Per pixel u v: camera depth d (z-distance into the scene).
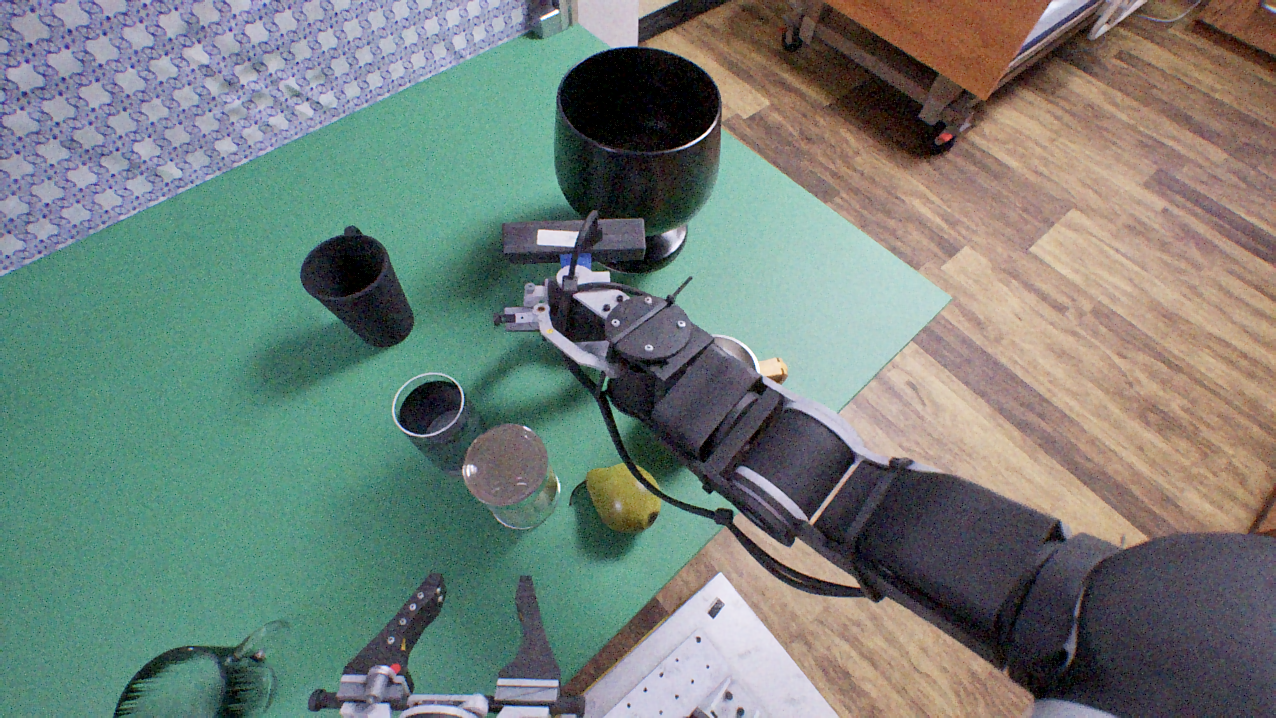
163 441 0.596
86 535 0.548
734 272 0.733
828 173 1.953
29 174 0.640
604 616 0.532
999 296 1.725
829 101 2.139
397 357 0.655
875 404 1.532
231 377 0.635
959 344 1.636
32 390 0.618
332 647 0.511
